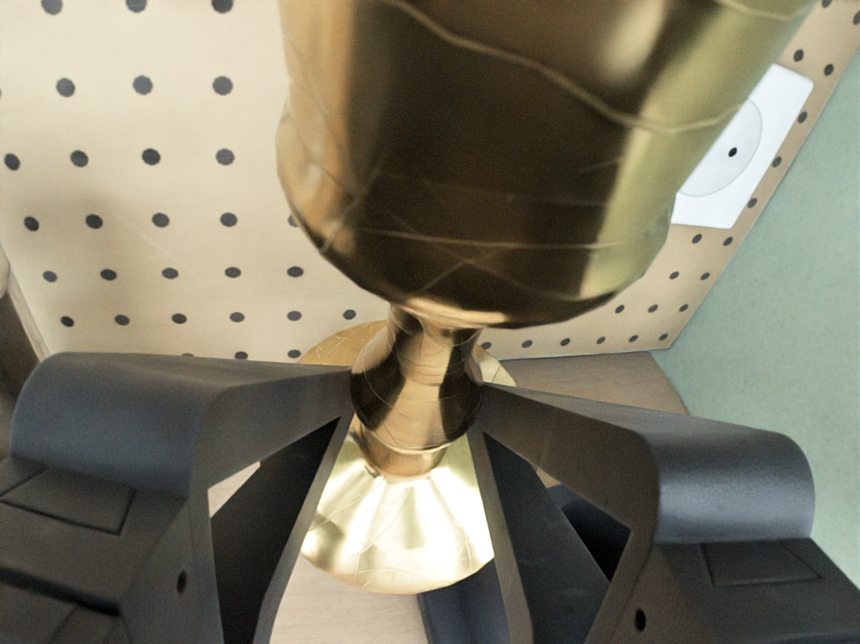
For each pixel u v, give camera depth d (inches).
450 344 2.35
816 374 8.56
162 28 4.99
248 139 6.28
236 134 6.19
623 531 6.76
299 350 9.43
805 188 8.61
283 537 2.85
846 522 7.69
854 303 7.74
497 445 3.86
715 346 11.16
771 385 9.62
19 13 4.33
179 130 5.93
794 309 9.05
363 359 3.37
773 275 9.52
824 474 8.27
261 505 3.04
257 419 2.10
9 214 5.97
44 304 7.20
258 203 7.01
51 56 4.78
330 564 5.05
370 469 5.01
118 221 6.59
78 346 8.01
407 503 5.00
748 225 9.83
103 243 6.77
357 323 9.27
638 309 11.03
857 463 7.59
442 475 5.11
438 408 3.09
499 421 3.56
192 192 6.61
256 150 6.43
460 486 5.18
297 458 3.46
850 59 7.17
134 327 8.05
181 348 8.67
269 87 5.86
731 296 10.66
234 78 5.66
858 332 7.67
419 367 2.66
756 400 10.00
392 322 2.48
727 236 9.93
